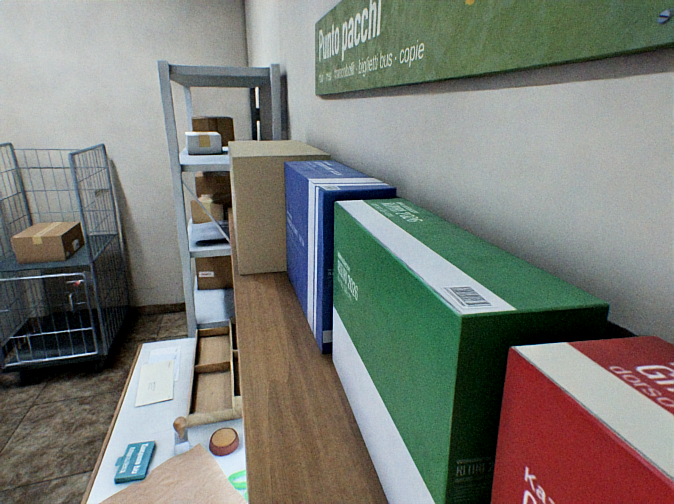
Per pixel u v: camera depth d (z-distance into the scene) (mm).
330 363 634
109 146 3363
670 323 265
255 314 783
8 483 2225
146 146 3415
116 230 3468
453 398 274
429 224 450
